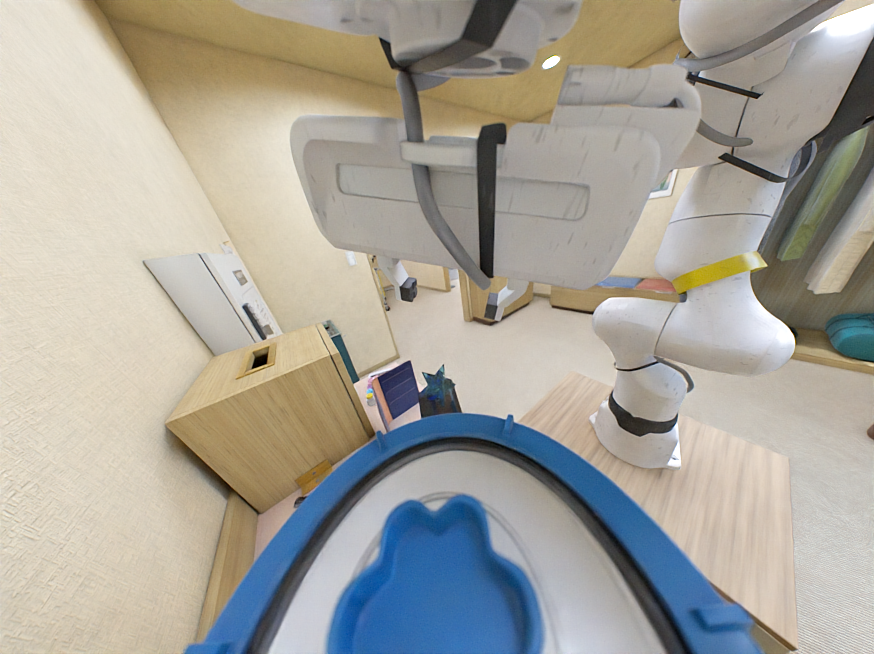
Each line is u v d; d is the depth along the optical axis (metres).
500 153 0.094
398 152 0.105
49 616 0.149
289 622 0.066
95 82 0.576
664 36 1.666
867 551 0.741
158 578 0.217
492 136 0.084
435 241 0.131
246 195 1.377
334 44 1.275
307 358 0.387
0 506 0.150
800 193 1.561
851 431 1.079
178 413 0.293
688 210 0.339
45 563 0.157
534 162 0.093
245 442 0.339
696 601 0.054
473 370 2.024
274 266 1.556
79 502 0.188
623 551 0.067
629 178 0.088
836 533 0.788
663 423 0.431
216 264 0.500
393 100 1.756
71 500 0.184
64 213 0.304
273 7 0.072
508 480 0.092
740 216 0.299
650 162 0.084
